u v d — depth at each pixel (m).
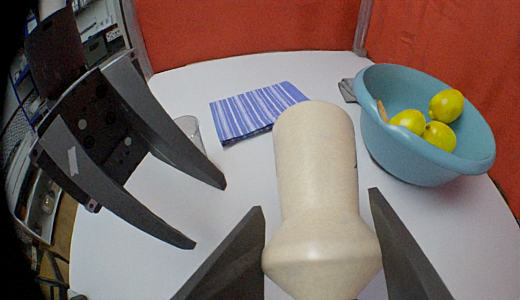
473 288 0.144
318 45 0.774
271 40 0.698
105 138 0.063
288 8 0.607
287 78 0.546
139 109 0.065
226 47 0.642
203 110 0.409
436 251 0.206
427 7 0.394
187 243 0.065
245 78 0.535
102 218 0.172
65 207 0.525
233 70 0.578
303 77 0.559
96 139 0.056
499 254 0.172
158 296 0.128
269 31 0.664
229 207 0.248
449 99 0.289
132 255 0.155
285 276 0.059
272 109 0.411
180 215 0.224
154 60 0.550
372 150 0.300
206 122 0.378
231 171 0.295
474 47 0.297
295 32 0.689
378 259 0.060
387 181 0.303
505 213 0.234
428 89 0.377
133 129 0.082
